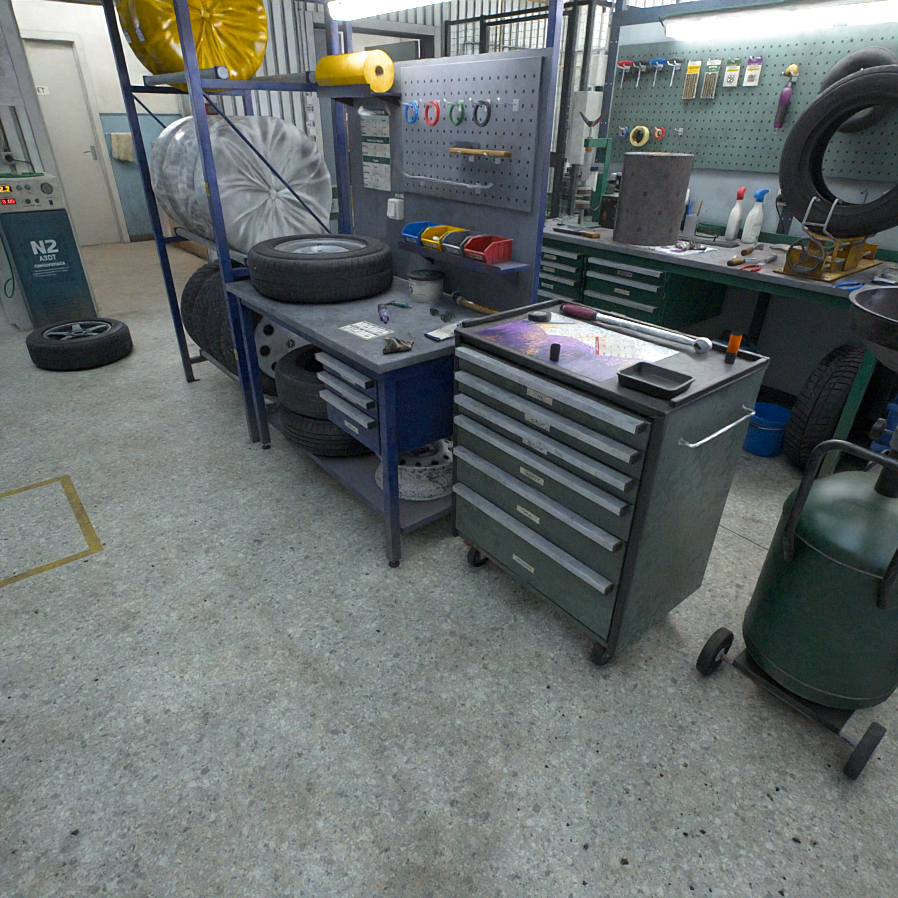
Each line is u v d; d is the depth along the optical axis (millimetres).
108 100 6682
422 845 1320
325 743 1531
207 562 2142
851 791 1436
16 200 3701
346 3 1983
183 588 2024
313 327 1985
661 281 2799
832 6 2427
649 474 1329
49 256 3917
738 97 2899
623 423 1303
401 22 5238
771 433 2774
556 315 1845
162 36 2511
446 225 2241
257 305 2278
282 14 4641
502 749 1522
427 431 2009
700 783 1450
